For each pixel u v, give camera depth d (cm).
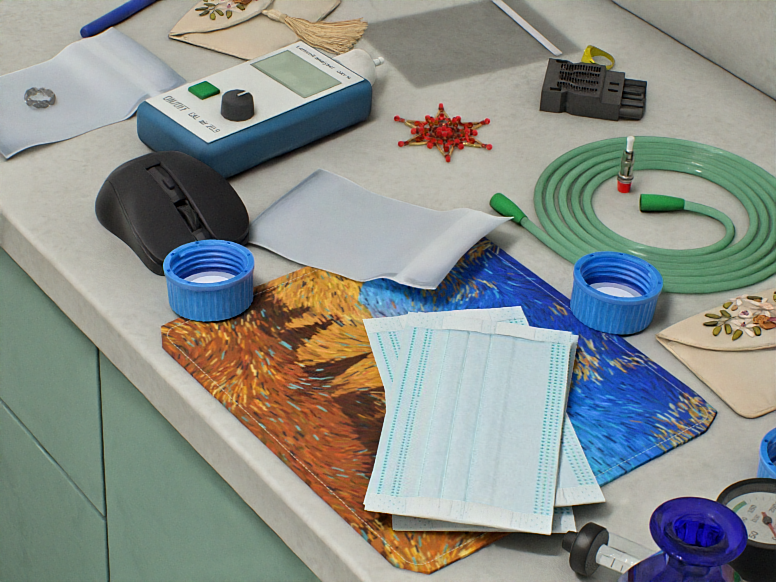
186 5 147.6
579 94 136.1
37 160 128.9
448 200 127.5
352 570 99.5
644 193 129.3
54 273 120.0
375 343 112.2
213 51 142.0
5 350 137.9
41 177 127.2
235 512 114.1
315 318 115.8
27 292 130.6
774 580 97.0
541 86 140.3
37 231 122.2
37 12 145.5
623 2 150.3
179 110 128.2
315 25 144.9
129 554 130.7
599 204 128.0
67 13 145.6
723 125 137.1
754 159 133.5
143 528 127.0
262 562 113.2
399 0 150.0
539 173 130.7
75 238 121.8
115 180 121.0
